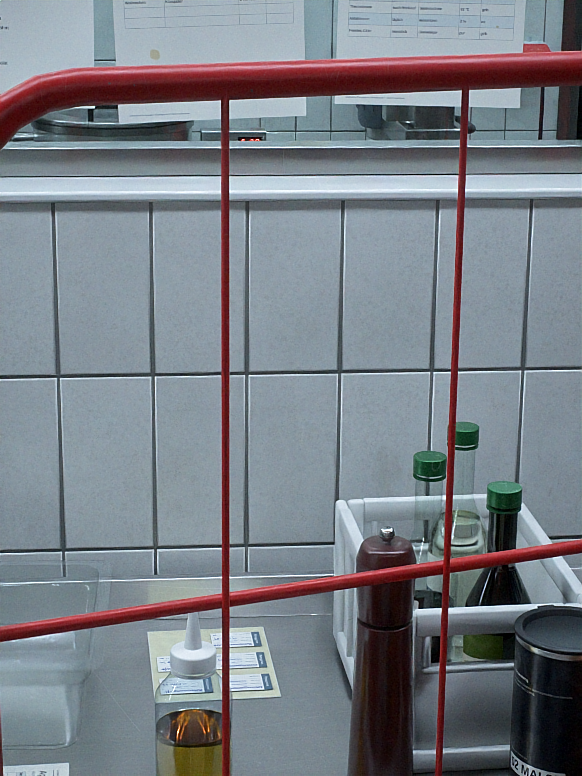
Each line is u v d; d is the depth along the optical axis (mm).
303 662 1838
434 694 1587
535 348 1920
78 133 4452
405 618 1490
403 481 1953
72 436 1902
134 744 1663
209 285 1866
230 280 1866
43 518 1927
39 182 1871
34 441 1900
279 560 1968
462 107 1048
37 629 1041
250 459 1929
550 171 1951
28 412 1889
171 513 1939
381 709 1506
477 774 1614
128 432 1907
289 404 1914
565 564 1667
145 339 1877
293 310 1882
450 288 1891
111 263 1849
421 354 1910
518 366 1925
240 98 996
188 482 1930
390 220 1863
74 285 1853
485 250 1882
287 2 1888
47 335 1866
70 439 1903
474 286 1893
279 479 1939
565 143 1959
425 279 1886
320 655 1854
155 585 1925
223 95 987
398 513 1836
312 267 1870
